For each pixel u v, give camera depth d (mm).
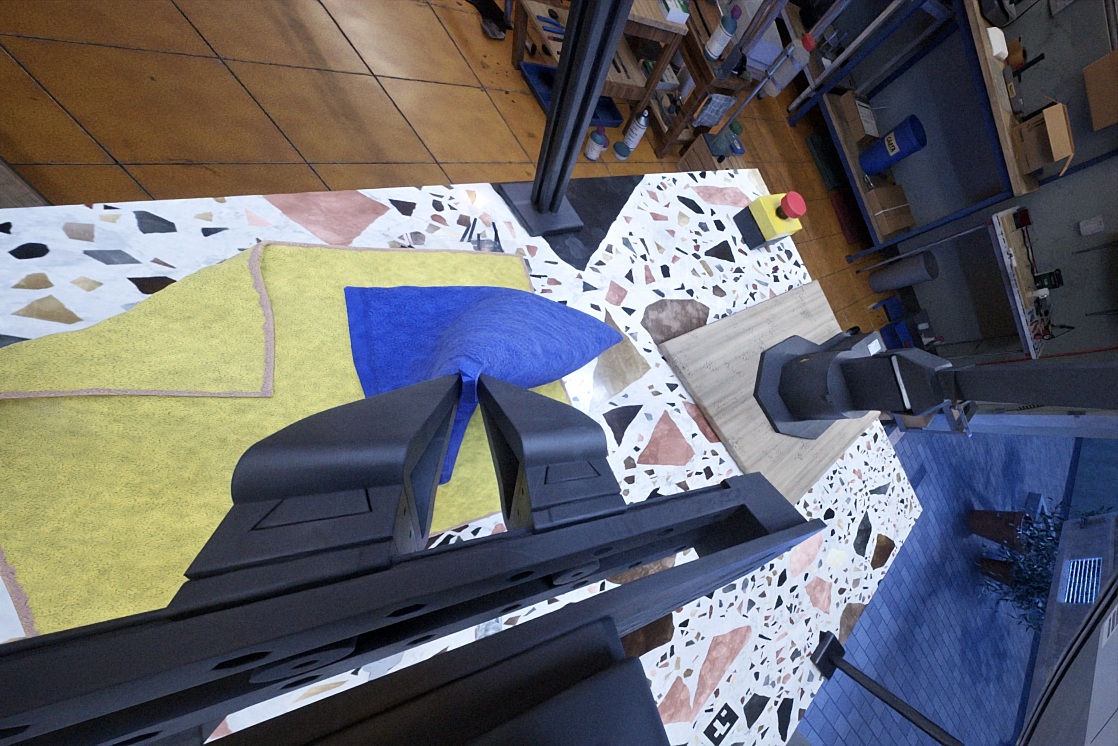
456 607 59
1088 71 1498
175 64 756
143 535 177
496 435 102
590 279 336
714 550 89
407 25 1010
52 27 672
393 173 960
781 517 79
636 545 68
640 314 365
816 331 519
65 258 174
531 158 1184
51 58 668
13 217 167
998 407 2153
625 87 1153
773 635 435
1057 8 1544
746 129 1862
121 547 173
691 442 388
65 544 165
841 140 1978
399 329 239
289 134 848
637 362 358
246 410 200
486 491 268
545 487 64
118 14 718
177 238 195
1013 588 3021
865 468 597
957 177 2132
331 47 908
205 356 190
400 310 241
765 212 421
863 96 2029
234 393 194
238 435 198
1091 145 1717
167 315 187
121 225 185
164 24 752
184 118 756
